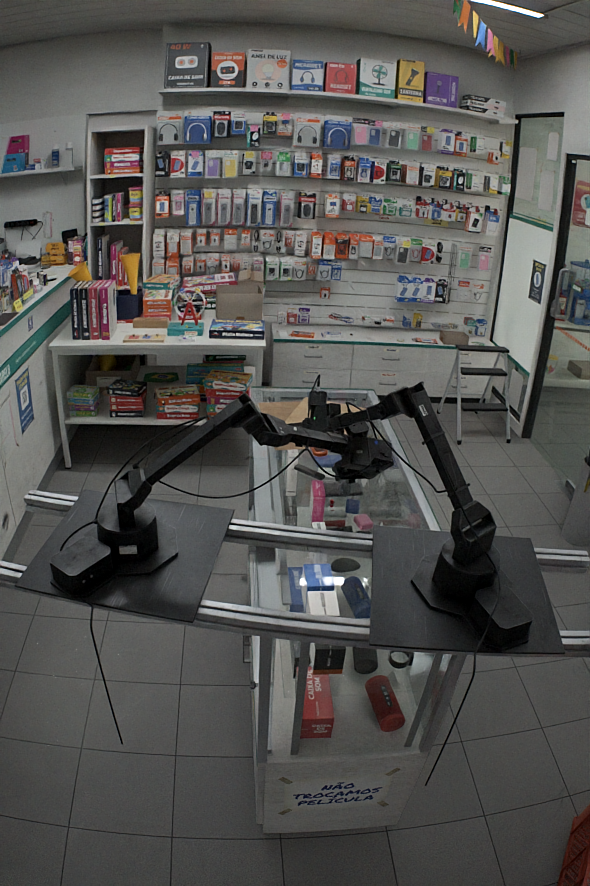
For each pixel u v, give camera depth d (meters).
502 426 4.379
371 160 4.098
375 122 3.801
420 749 1.389
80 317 3.175
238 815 1.626
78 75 3.717
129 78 3.784
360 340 4.387
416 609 1.106
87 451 3.702
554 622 1.066
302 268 4.310
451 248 4.391
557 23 2.512
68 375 3.702
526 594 1.145
